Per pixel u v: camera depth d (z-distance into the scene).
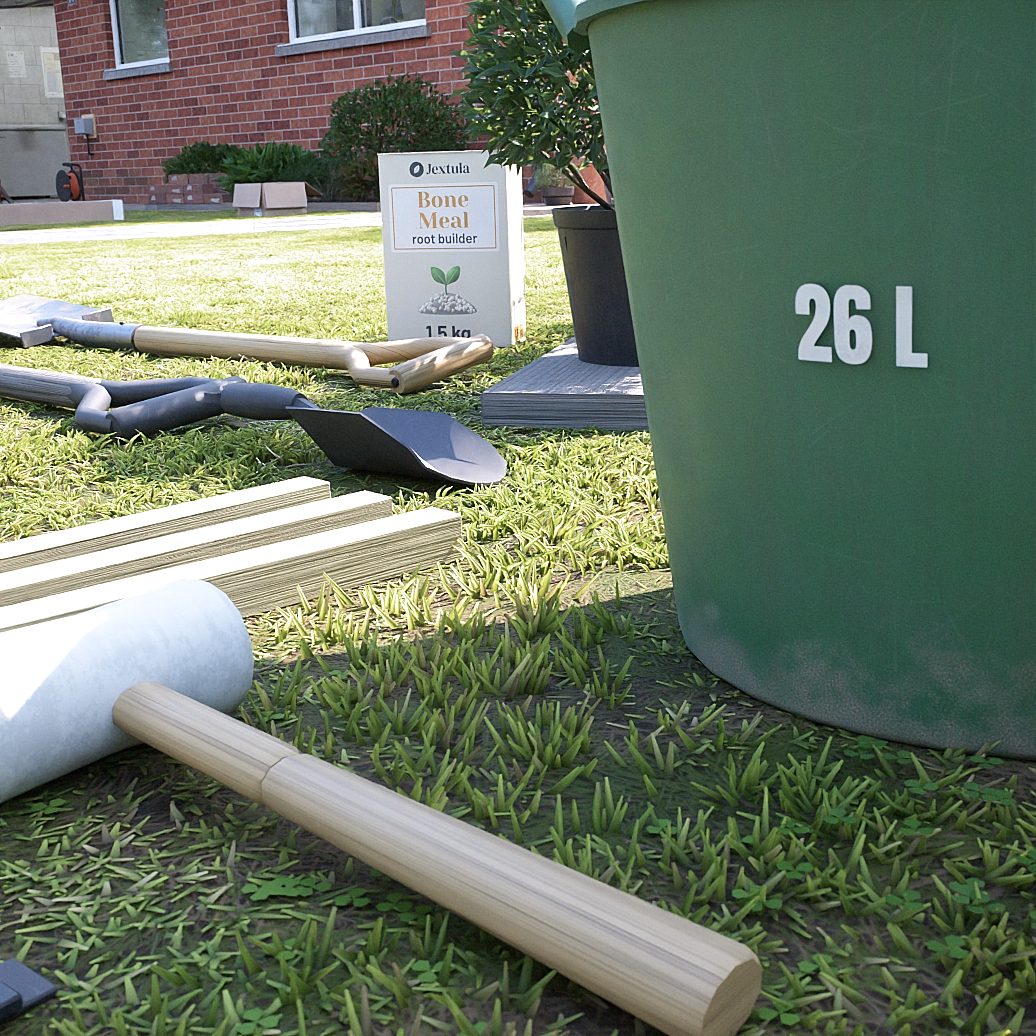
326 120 9.534
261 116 10.088
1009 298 0.450
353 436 0.994
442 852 0.404
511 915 0.381
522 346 1.697
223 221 6.544
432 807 0.467
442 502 0.903
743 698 0.583
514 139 1.340
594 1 0.535
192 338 1.679
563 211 1.305
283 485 0.881
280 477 1.032
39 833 0.481
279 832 0.477
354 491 0.980
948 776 0.489
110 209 7.077
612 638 0.662
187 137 10.877
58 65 16.693
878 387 0.481
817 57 0.452
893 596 0.508
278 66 9.815
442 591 0.742
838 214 0.467
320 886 0.437
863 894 0.411
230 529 0.775
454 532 0.793
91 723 0.507
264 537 0.780
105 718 0.512
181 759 0.485
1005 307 0.452
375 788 0.441
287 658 0.647
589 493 0.953
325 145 8.534
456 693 0.598
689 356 0.547
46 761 0.496
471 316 1.738
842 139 0.456
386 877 0.441
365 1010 0.362
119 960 0.402
